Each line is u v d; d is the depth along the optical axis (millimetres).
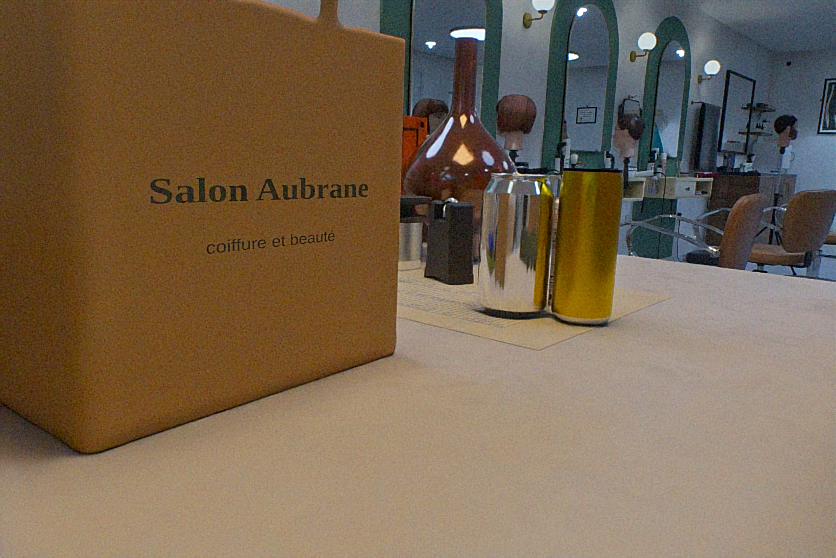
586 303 550
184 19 298
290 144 358
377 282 434
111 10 272
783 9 5659
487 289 579
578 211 540
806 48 7372
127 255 292
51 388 304
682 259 6354
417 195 850
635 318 596
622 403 379
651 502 268
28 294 306
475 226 872
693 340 526
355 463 293
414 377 412
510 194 554
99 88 271
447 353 466
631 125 4233
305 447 307
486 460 300
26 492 259
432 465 294
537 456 306
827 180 7498
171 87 298
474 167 823
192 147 310
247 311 350
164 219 304
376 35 401
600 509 261
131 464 285
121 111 281
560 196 558
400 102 426
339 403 364
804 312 647
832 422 361
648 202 5499
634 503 267
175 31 296
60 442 304
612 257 549
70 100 264
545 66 4029
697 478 290
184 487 267
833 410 380
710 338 534
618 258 987
